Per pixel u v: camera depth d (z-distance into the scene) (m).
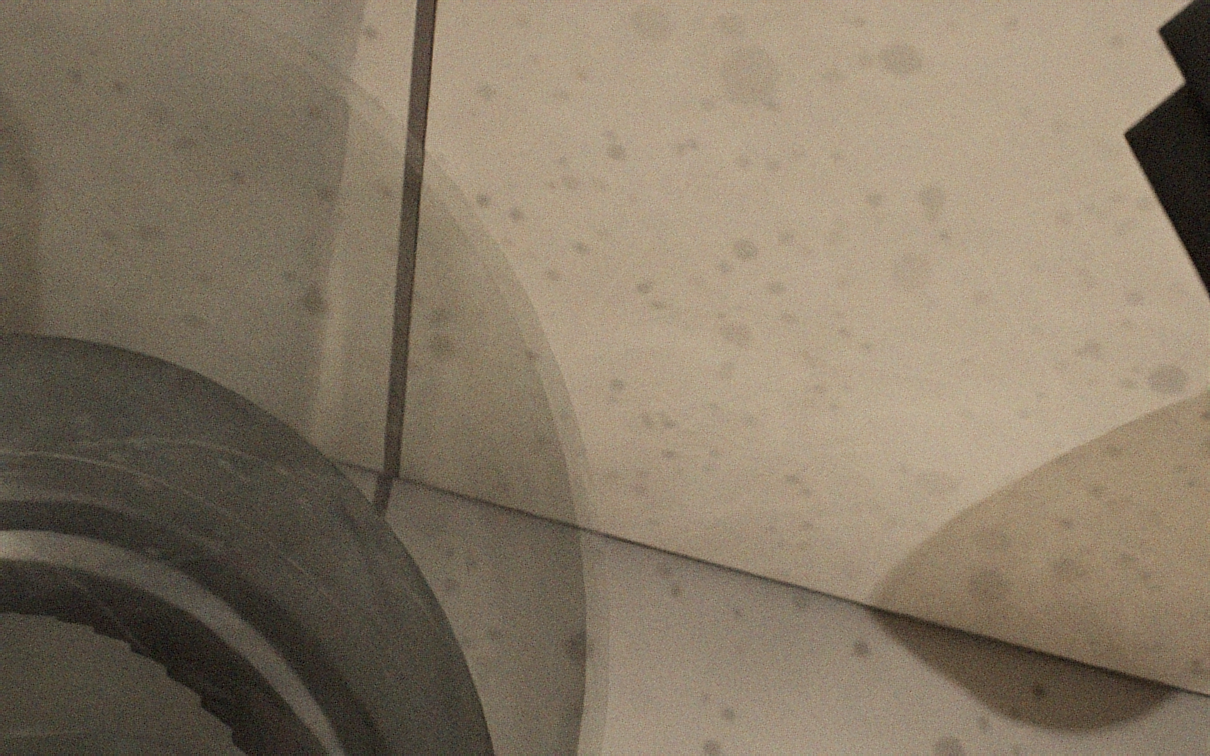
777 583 0.411
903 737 0.403
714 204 0.336
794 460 0.380
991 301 0.341
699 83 0.317
